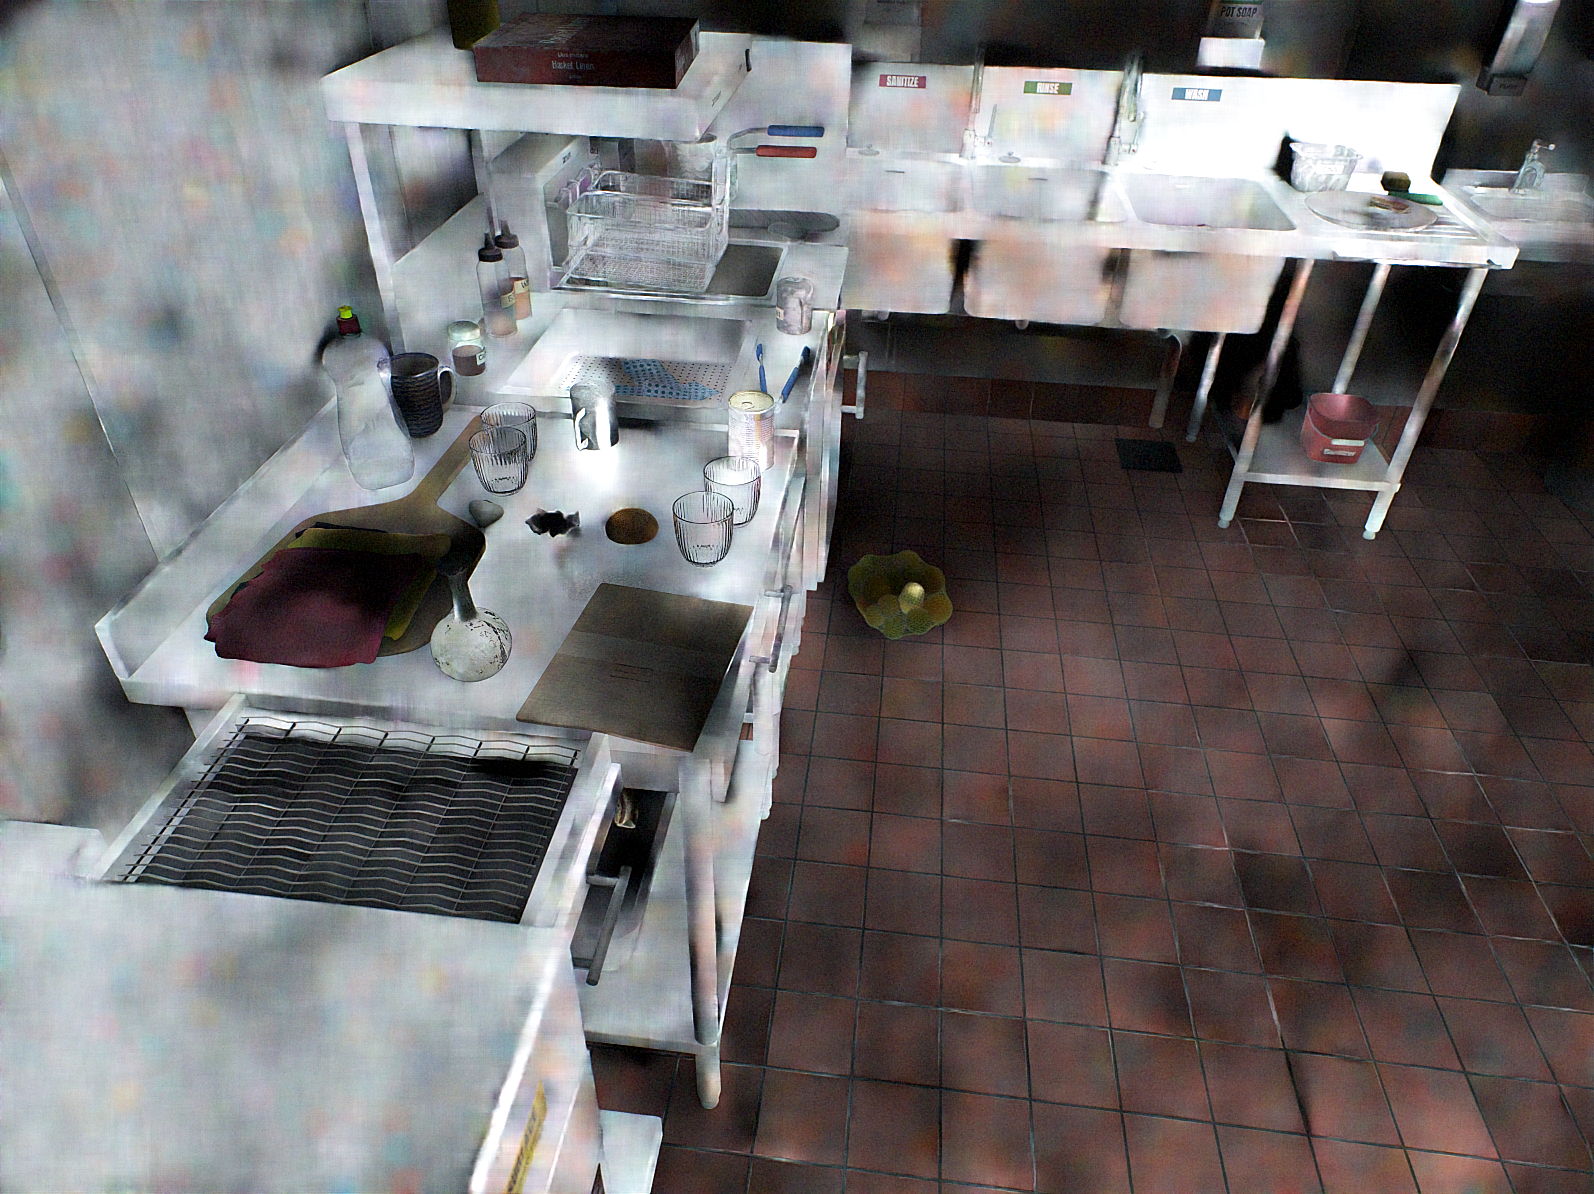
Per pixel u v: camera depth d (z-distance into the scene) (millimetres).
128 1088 643
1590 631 2915
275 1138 620
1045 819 2330
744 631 1391
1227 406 3521
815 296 2340
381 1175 605
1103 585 3038
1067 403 3797
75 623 1259
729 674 1322
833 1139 1764
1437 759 2506
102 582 1296
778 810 2334
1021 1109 1811
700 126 1581
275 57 1551
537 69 1580
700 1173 1716
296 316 1658
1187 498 3433
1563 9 2954
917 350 3745
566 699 1272
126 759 1365
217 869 1108
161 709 1423
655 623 1393
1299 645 2838
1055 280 2920
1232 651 2811
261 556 1503
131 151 1285
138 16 1279
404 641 1350
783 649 2463
